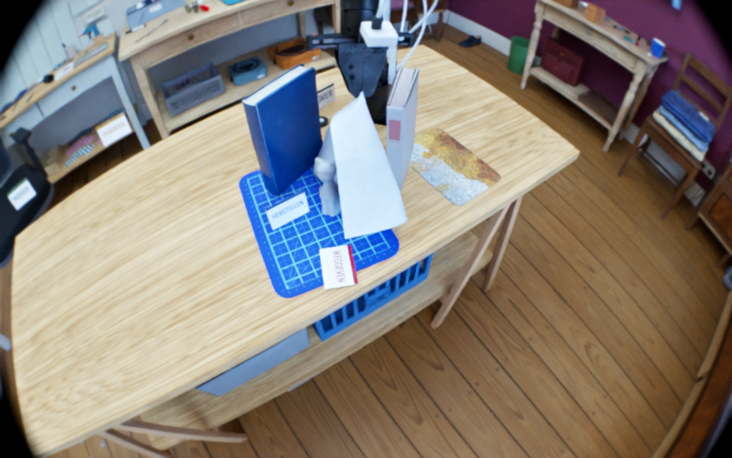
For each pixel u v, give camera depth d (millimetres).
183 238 625
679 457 636
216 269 587
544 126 829
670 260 1466
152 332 513
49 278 560
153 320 526
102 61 1356
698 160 1296
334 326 1052
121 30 1522
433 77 945
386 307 1152
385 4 634
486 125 817
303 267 588
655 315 1291
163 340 506
